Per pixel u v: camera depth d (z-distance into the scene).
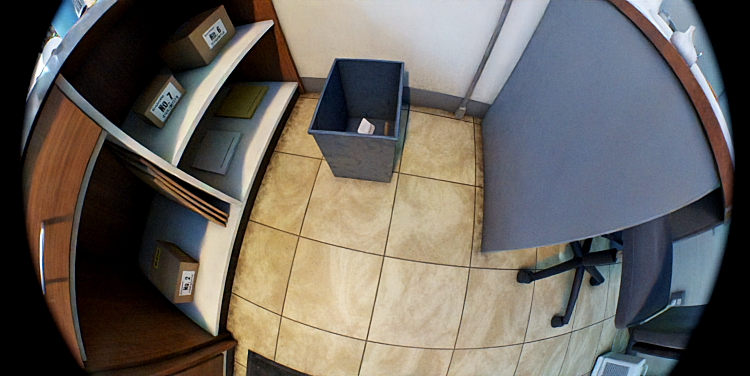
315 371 0.473
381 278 0.617
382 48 0.654
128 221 0.475
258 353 0.484
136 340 0.153
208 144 0.716
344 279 0.616
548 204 0.352
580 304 0.497
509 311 0.541
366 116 0.846
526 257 0.617
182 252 0.521
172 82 0.362
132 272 0.412
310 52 0.711
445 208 0.707
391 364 0.490
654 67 0.080
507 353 0.469
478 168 0.767
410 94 0.836
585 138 0.258
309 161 0.788
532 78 0.449
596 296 0.492
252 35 0.512
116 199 0.412
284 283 0.604
